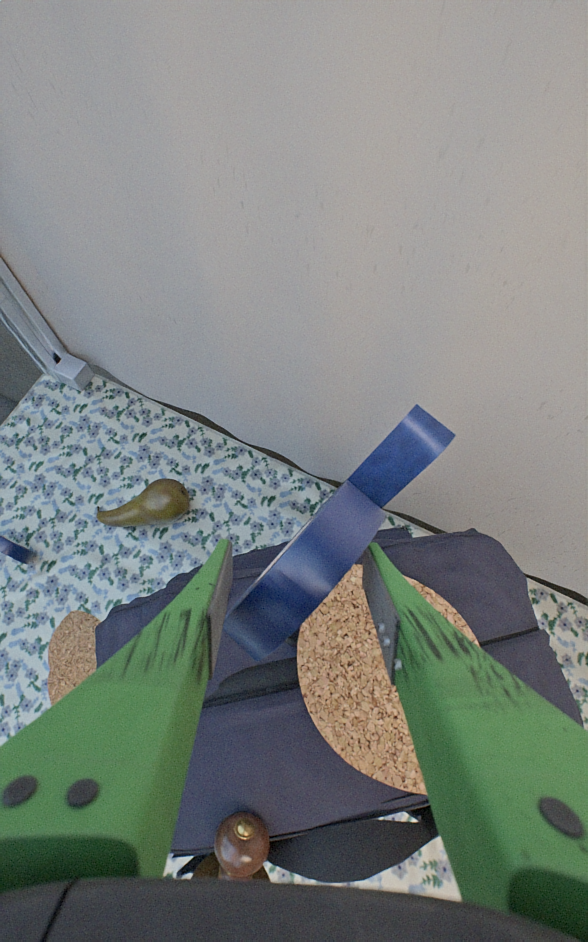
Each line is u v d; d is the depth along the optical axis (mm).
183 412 1048
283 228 336
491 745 79
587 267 254
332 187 284
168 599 270
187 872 232
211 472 705
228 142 298
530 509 488
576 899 63
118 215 422
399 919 53
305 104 249
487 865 68
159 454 721
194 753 226
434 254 292
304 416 553
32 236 515
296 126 263
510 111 210
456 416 420
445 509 594
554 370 326
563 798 70
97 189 402
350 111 241
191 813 218
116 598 645
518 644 251
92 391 769
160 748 80
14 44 325
